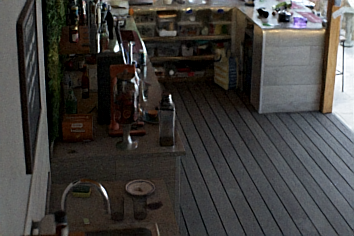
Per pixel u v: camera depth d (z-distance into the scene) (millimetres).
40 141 2711
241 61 7602
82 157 3450
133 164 3559
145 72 4959
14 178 1747
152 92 4505
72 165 3486
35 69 2465
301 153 5935
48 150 3384
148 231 2819
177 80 7897
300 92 6942
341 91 7736
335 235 4551
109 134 3758
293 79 6871
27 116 2023
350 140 6262
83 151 3517
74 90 4509
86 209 2967
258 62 6860
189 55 7841
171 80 7881
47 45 3285
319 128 6547
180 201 5002
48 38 3283
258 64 6865
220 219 4770
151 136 3746
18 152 1881
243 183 5325
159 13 7761
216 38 7814
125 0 7845
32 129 2239
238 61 7750
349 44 9867
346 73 8485
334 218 4784
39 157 2617
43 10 3199
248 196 5105
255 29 6924
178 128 6452
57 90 3807
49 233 2012
